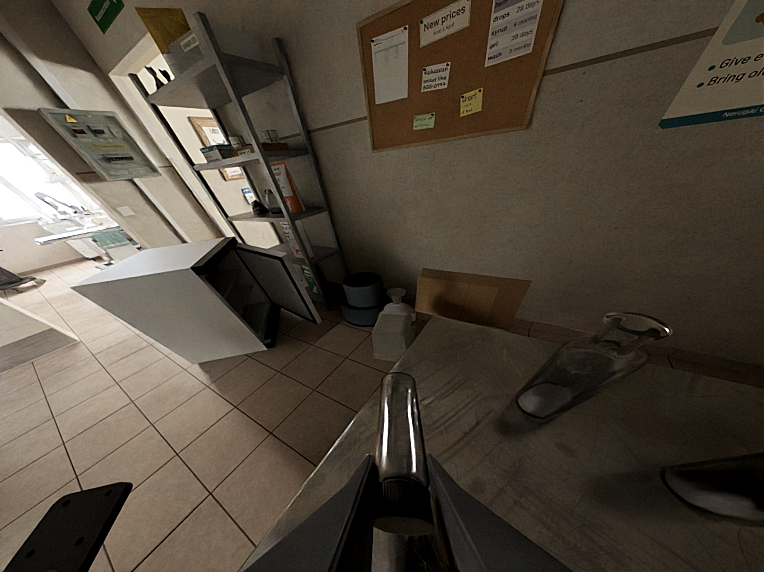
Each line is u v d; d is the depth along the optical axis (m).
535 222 1.015
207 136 2.184
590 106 0.713
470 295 1.442
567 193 0.891
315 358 1.441
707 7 0.531
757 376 1.023
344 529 0.056
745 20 0.522
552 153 0.830
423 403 0.288
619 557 0.167
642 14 0.572
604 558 0.167
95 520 0.215
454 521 0.058
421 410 0.280
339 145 1.183
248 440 1.039
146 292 1.050
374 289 1.482
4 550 0.803
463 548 0.053
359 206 1.401
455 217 1.169
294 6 0.873
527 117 0.784
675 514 0.182
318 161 1.309
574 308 1.221
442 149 0.981
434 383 0.311
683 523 0.177
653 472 0.205
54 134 1.539
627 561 0.165
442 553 0.178
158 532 0.796
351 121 1.072
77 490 0.942
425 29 0.752
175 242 2.271
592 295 1.127
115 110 1.708
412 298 1.794
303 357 1.461
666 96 0.639
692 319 0.999
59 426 1.223
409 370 0.335
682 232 0.819
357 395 1.176
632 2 0.567
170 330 1.246
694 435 0.226
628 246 0.921
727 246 0.791
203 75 0.920
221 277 1.493
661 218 0.818
